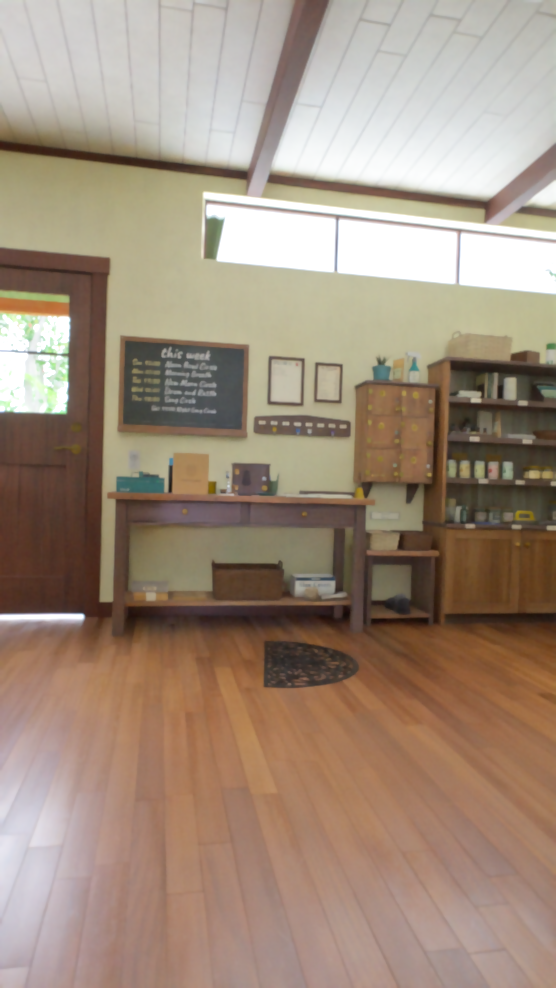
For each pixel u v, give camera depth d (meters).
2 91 3.141
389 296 4.073
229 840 1.445
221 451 3.891
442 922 1.193
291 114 3.270
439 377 3.954
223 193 3.861
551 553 3.948
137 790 1.666
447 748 1.998
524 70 2.868
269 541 3.961
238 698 2.408
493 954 1.114
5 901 1.214
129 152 3.687
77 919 1.171
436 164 3.718
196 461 3.366
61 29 2.695
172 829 1.484
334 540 3.973
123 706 2.284
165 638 3.299
